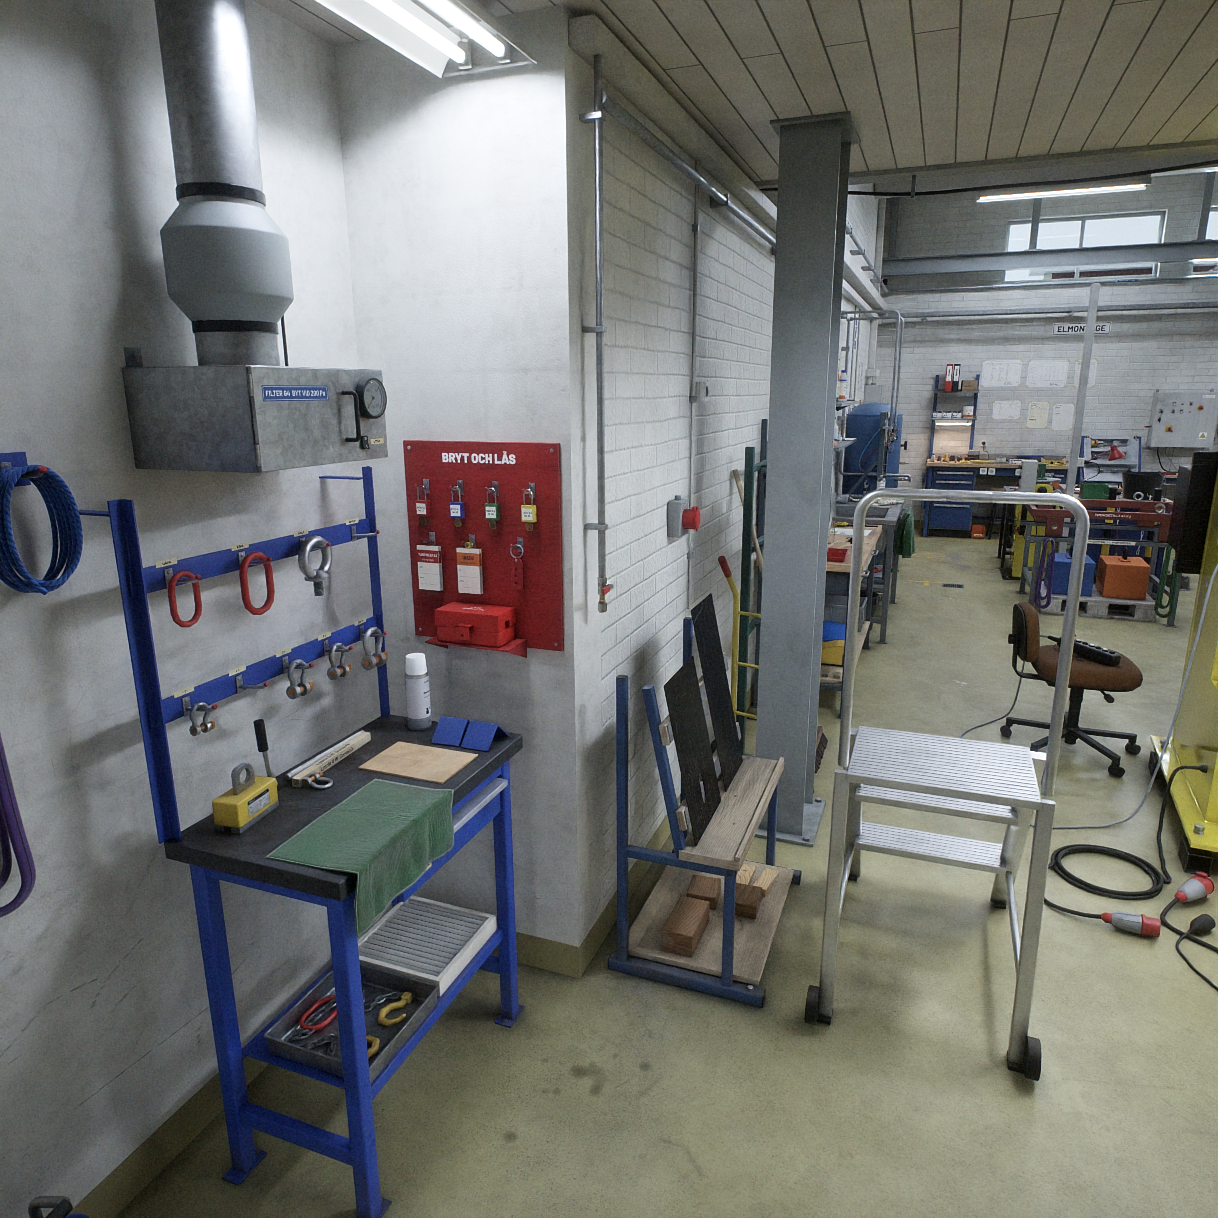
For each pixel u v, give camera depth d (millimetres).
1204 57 2305
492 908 2672
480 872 2656
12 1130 1627
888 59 2307
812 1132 2064
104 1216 1836
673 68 2363
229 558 1829
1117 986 2561
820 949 2738
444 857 2001
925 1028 2397
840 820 2327
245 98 1644
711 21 2063
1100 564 6922
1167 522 6285
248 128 1657
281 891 1699
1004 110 2735
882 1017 2440
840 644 4896
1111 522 7276
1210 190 8946
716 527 3768
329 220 2234
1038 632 3991
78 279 1609
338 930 1660
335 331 2292
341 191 2268
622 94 2332
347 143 2245
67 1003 1713
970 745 2457
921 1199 1891
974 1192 1907
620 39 2166
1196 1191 1906
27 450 1546
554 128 2041
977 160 3333
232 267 1640
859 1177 1945
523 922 2641
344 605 2423
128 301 1710
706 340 3357
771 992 2544
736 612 3812
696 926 2639
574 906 2556
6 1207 1629
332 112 2211
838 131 2781
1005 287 9983
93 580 1689
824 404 2994
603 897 2757
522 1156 2003
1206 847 3101
